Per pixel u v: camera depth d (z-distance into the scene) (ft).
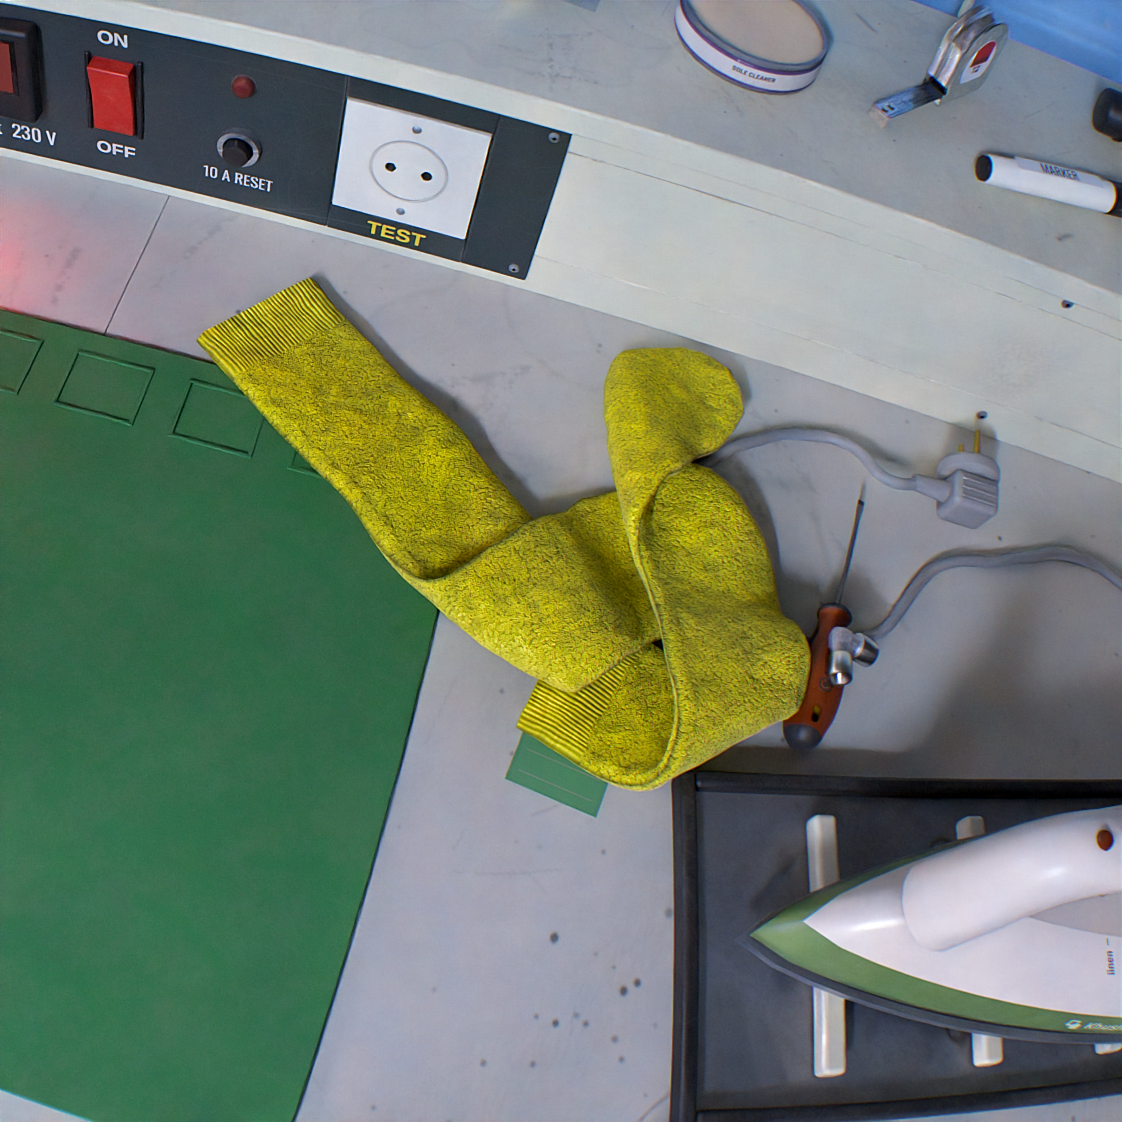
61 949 1.542
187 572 1.857
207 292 2.179
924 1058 1.314
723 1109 1.306
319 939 1.530
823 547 1.822
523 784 1.641
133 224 2.280
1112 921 1.150
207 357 2.097
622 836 1.585
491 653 1.763
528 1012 1.457
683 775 1.578
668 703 1.665
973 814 1.508
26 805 1.660
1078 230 1.608
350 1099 1.412
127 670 1.770
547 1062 1.414
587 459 1.946
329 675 1.749
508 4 1.918
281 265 2.209
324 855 1.597
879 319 1.847
